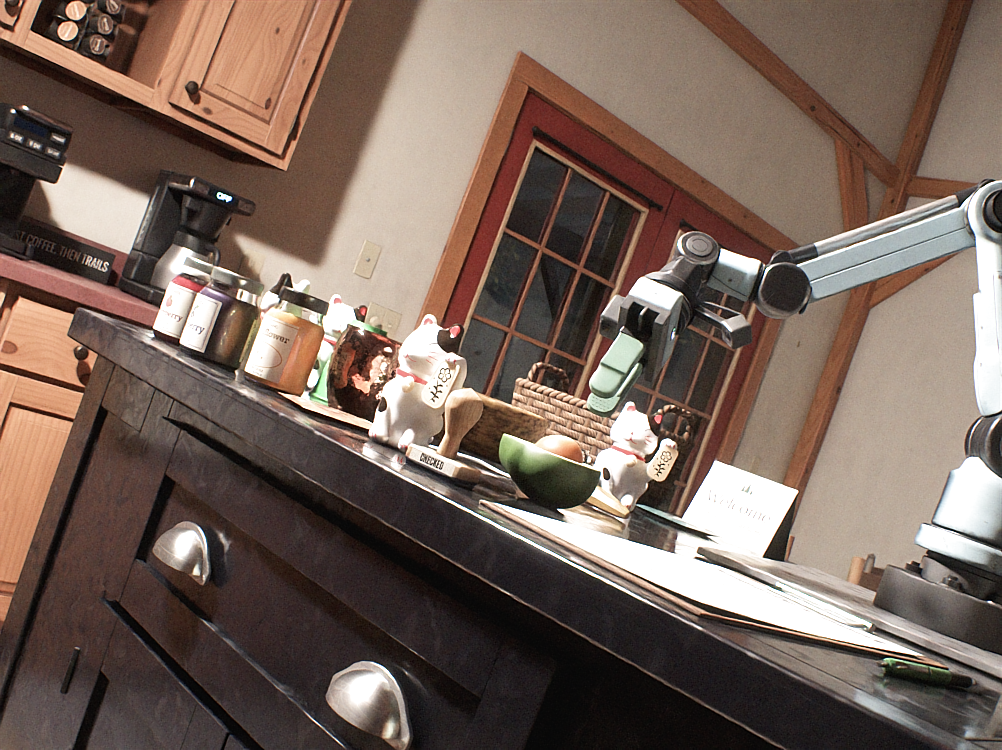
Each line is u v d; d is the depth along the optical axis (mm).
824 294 1176
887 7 5120
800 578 1132
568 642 706
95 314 1317
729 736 607
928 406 5087
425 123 3580
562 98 3907
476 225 3791
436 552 767
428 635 771
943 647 934
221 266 3233
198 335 1215
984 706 687
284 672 889
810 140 4948
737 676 575
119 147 2953
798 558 5358
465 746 718
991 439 1100
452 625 757
